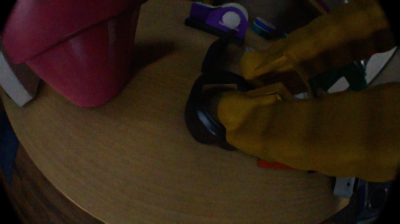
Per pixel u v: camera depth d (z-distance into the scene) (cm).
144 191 8.8
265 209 9.7
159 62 16.5
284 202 10.3
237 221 8.7
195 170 10.8
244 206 9.7
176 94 14.4
